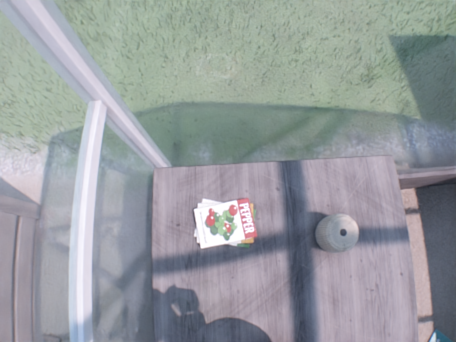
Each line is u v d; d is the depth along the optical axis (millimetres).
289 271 474
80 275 288
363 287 457
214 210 505
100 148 368
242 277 473
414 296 442
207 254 489
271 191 527
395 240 484
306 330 435
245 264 481
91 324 286
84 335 265
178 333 439
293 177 535
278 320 444
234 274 476
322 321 440
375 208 508
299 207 514
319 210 511
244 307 454
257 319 446
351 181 529
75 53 283
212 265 482
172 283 471
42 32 227
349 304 447
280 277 471
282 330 438
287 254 485
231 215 501
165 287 469
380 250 479
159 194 530
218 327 443
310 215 508
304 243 491
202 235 490
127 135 499
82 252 298
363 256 477
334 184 528
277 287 465
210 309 454
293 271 474
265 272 475
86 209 318
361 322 434
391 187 521
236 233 490
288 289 463
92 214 332
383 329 426
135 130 503
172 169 547
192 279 474
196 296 463
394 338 417
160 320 448
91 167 339
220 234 490
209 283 471
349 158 546
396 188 520
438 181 1181
